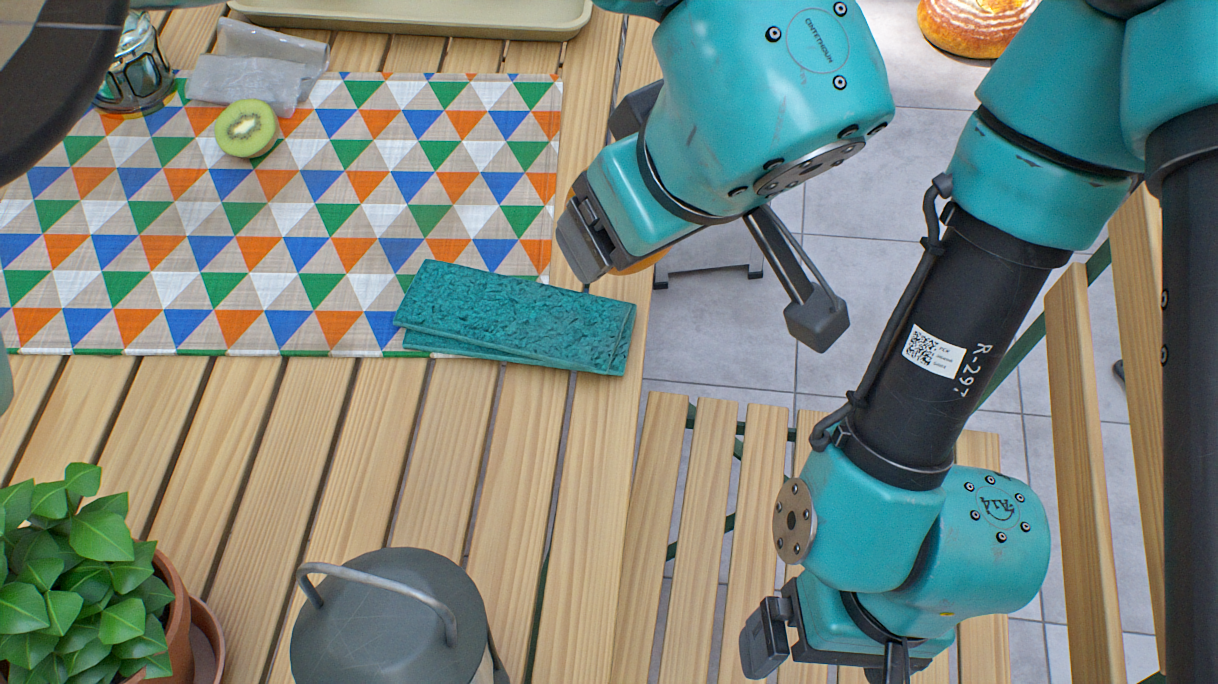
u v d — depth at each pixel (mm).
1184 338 429
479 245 1051
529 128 1141
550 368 973
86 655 671
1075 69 503
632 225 577
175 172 1114
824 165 510
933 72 2262
